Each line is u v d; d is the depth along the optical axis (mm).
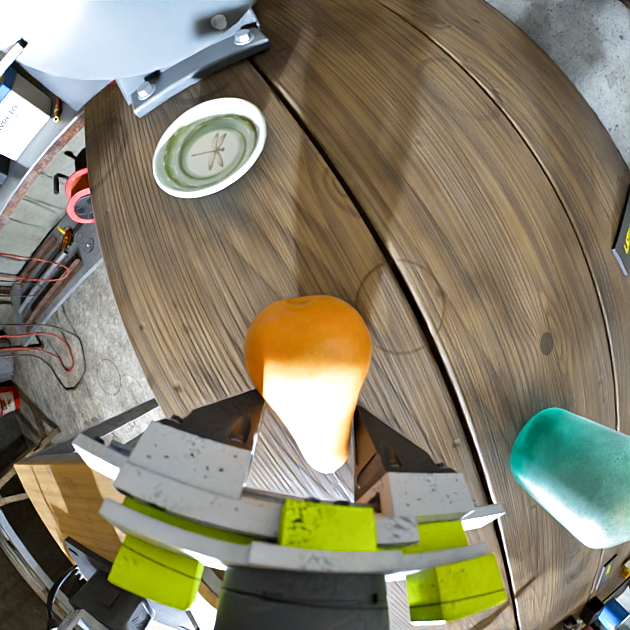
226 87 170
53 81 76
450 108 162
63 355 1134
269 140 168
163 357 172
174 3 62
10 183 341
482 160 162
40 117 308
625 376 154
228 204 169
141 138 173
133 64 87
